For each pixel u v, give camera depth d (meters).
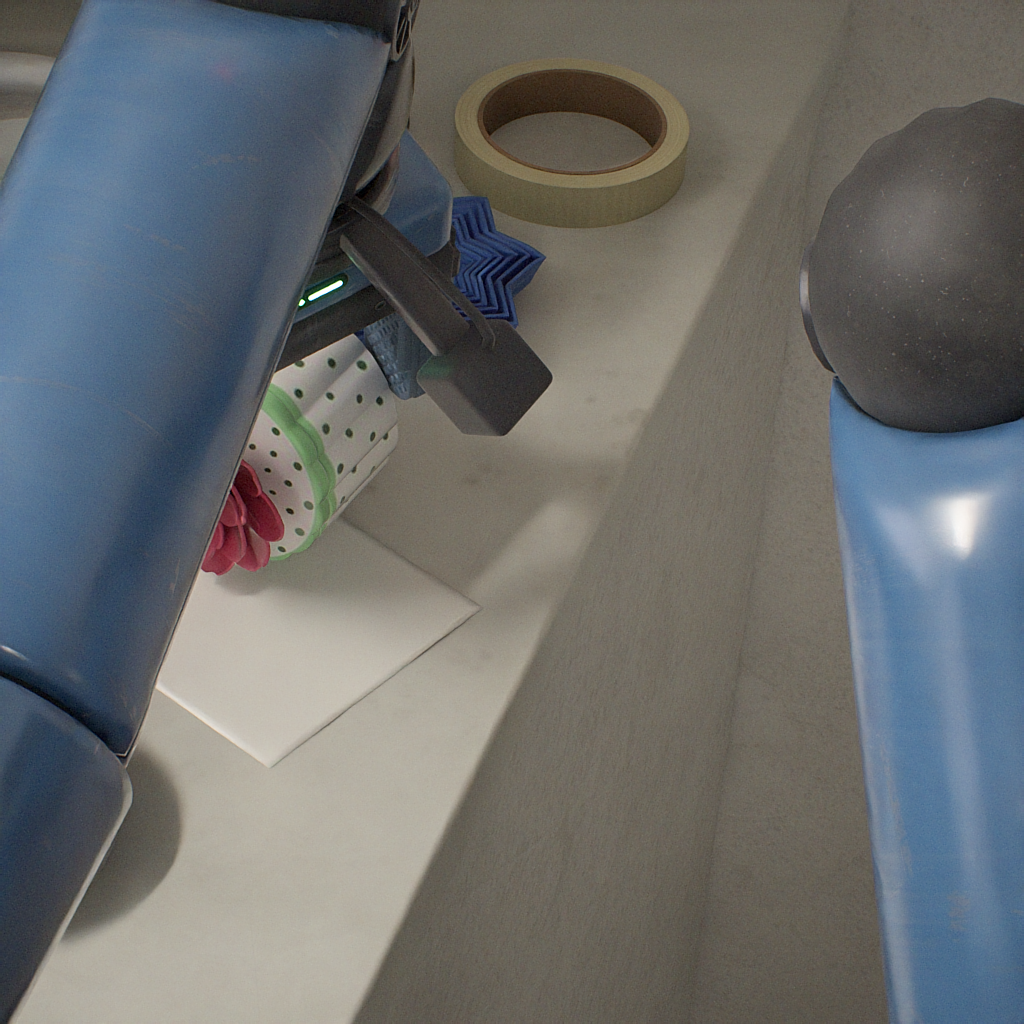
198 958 0.777
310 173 0.623
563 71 1.107
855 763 1.523
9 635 0.544
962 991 0.540
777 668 1.497
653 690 1.199
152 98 0.606
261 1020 0.761
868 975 1.631
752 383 1.253
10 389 0.569
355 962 0.778
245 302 0.601
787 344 1.354
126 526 0.566
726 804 1.578
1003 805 0.534
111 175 0.596
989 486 0.539
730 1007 1.692
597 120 1.116
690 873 1.501
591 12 1.180
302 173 0.620
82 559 0.557
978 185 0.539
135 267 0.586
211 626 0.878
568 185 1.046
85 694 0.552
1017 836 0.533
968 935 0.539
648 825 1.292
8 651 0.543
